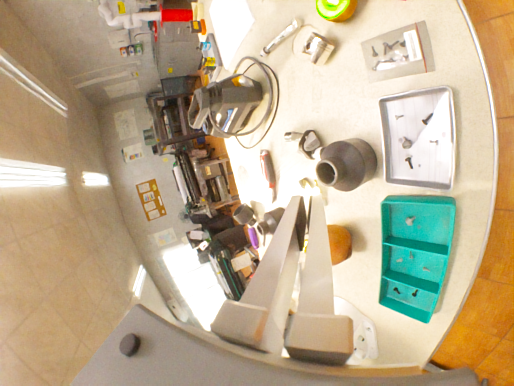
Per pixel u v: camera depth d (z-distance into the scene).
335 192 0.283
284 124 0.339
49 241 1.022
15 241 0.595
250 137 0.480
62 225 1.319
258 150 0.466
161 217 4.211
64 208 1.441
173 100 3.778
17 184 0.690
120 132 3.515
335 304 0.331
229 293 2.542
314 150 0.270
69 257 1.269
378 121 0.177
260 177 0.506
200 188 2.076
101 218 2.472
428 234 0.150
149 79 3.111
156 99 1.838
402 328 0.197
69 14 0.768
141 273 3.295
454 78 0.082
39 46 0.804
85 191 2.114
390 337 0.221
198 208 2.065
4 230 0.509
